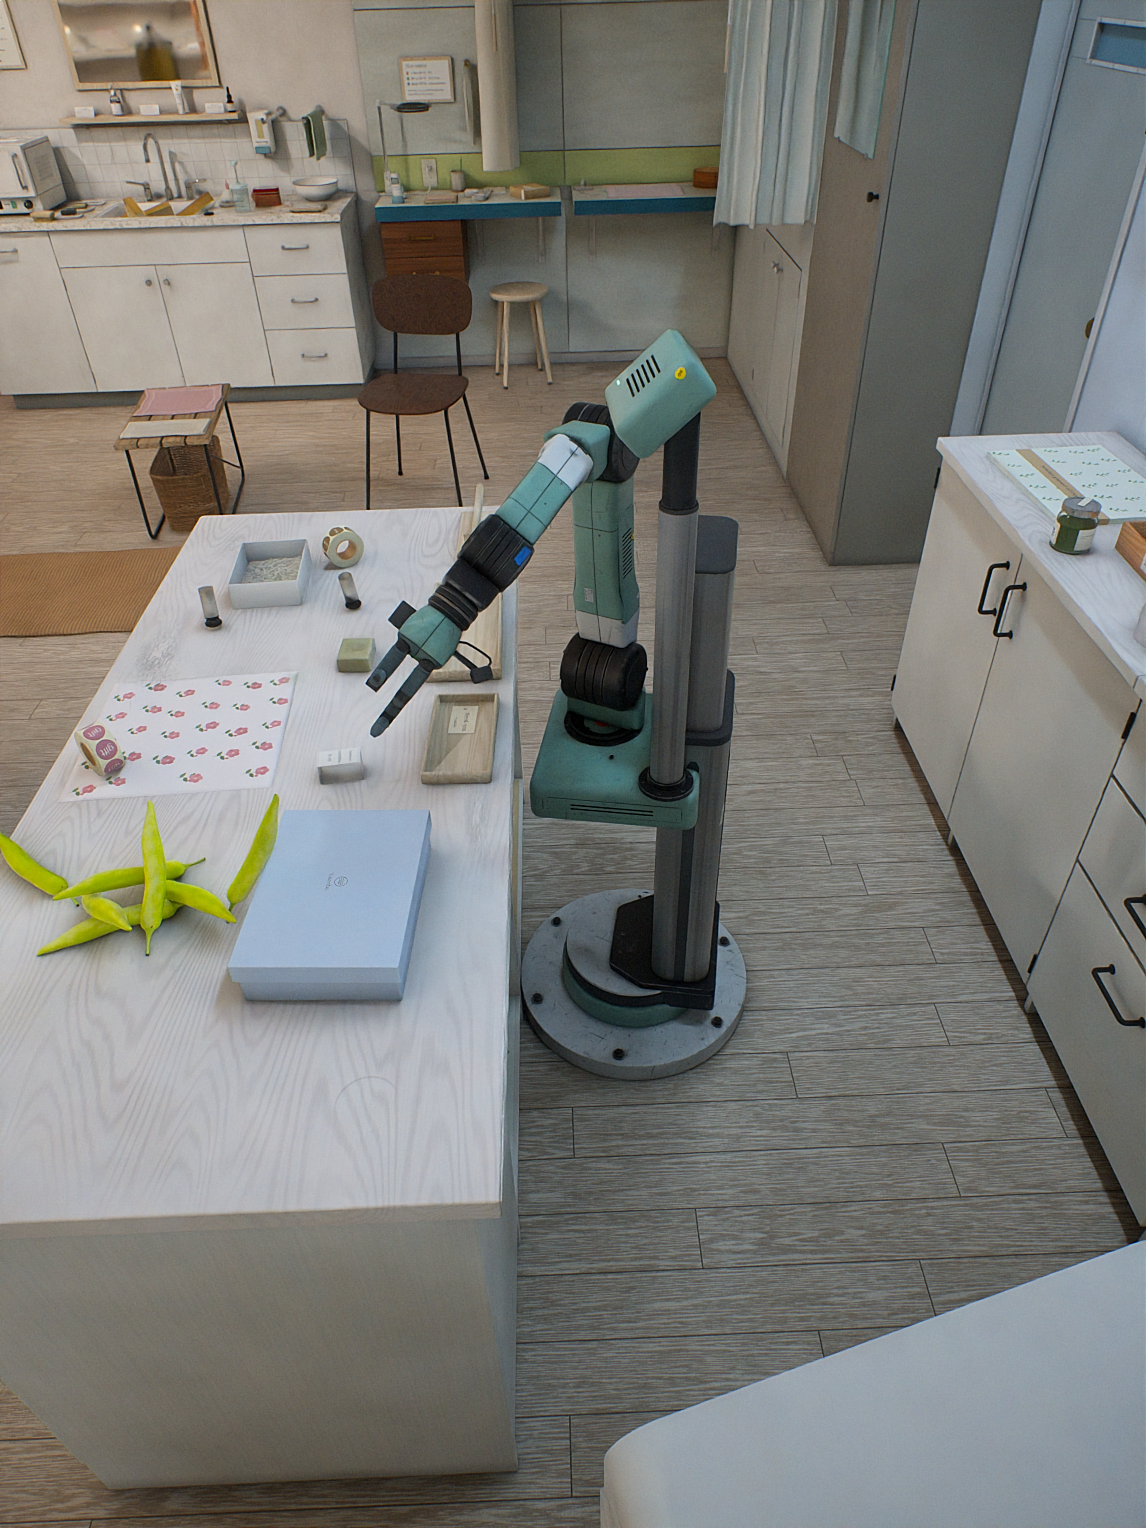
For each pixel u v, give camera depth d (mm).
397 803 1404
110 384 4981
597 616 1592
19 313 4763
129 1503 1459
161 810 1403
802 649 3196
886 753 2776
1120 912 1687
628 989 1987
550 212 4665
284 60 4615
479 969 1170
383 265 5166
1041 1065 1995
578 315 5332
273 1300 1108
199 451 4164
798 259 3866
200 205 4615
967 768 2304
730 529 1534
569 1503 1448
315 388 5094
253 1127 1018
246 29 4539
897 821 2559
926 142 2803
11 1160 995
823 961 2211
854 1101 1941
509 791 1419
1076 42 2630
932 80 2713
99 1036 1109
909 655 2658
